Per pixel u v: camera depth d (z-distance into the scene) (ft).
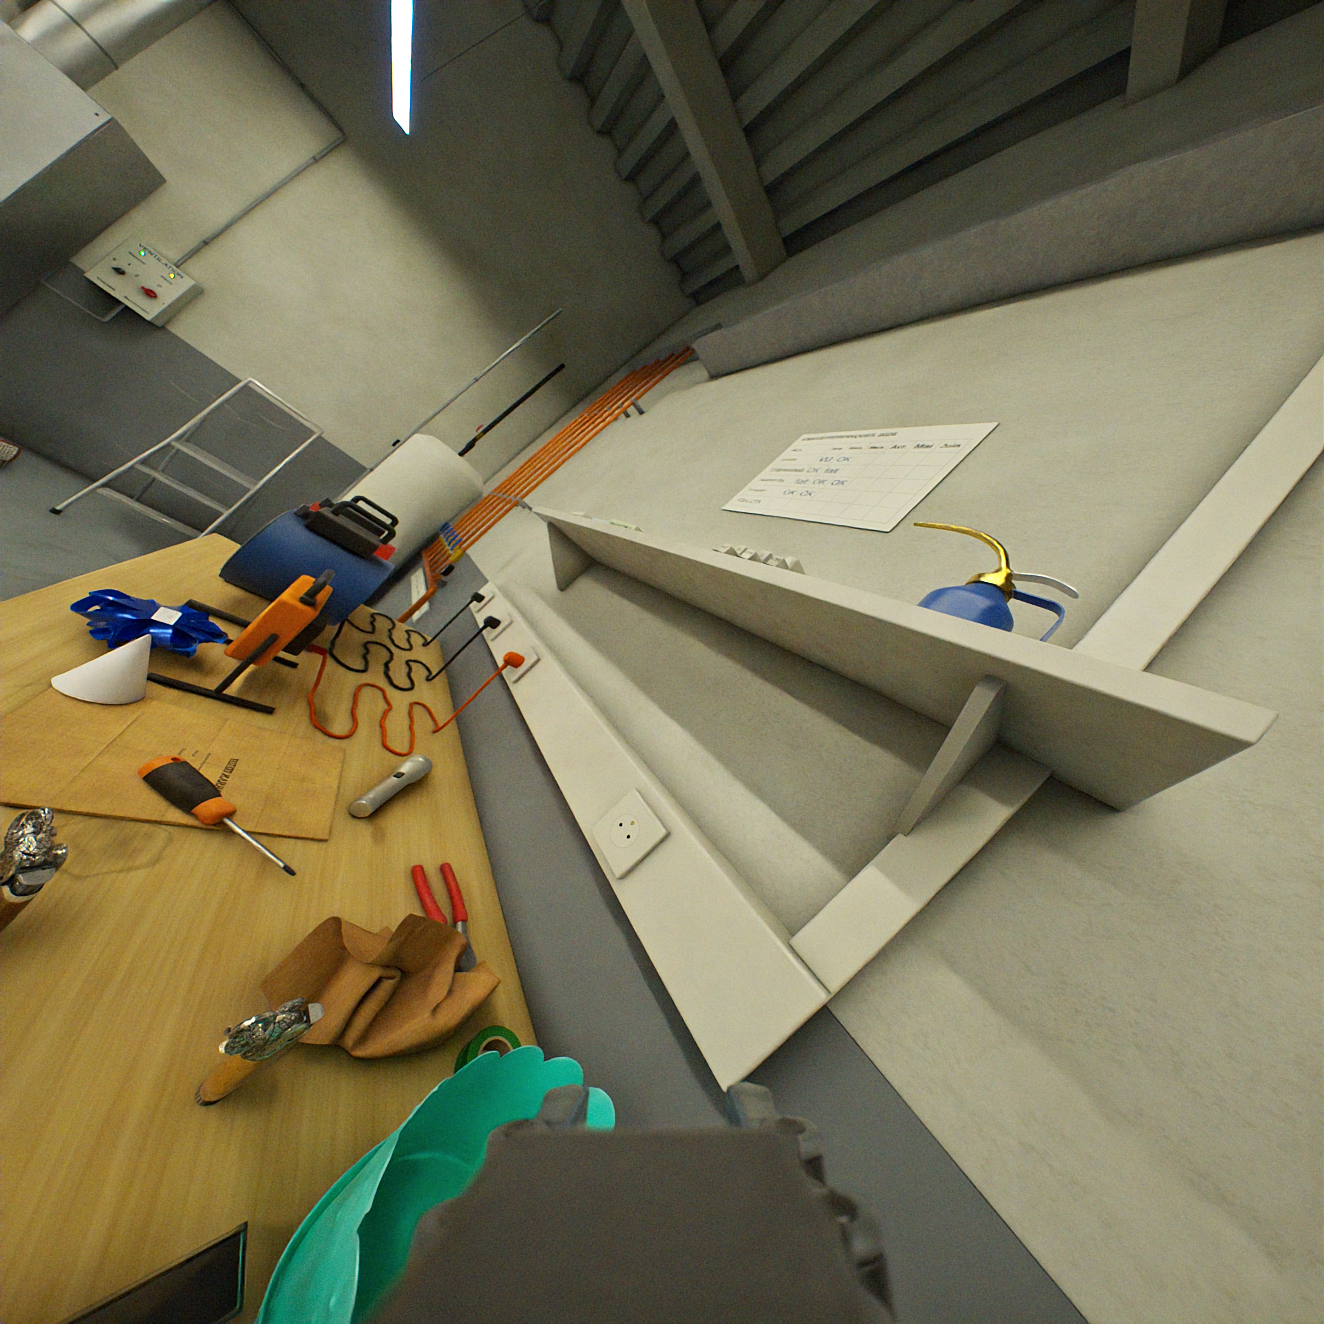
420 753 2.395
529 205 8.570
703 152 6.828
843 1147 0.825
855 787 1.297
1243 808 0.818
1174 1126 0.634
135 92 5.381
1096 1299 0.567
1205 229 1.819
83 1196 0.568
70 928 0.830
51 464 6.775
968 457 1.907
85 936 0.836
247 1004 0.926
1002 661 0.712
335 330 8.082
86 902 0.885
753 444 3.292
